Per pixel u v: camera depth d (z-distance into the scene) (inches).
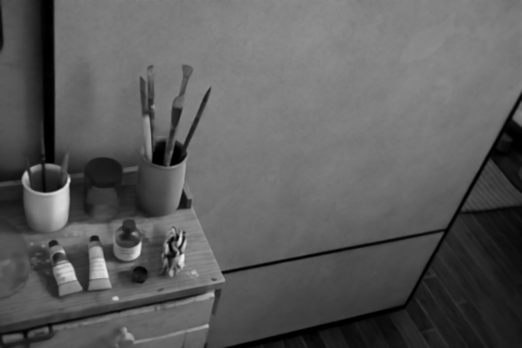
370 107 60.46
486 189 113.60
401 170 68.87
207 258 50.02
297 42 52.13
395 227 75.98
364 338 86.89
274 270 72.82
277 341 84.07
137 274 47.76
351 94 58.38
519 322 93.80
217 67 50.89
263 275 72.69
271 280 73.96
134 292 46.60
